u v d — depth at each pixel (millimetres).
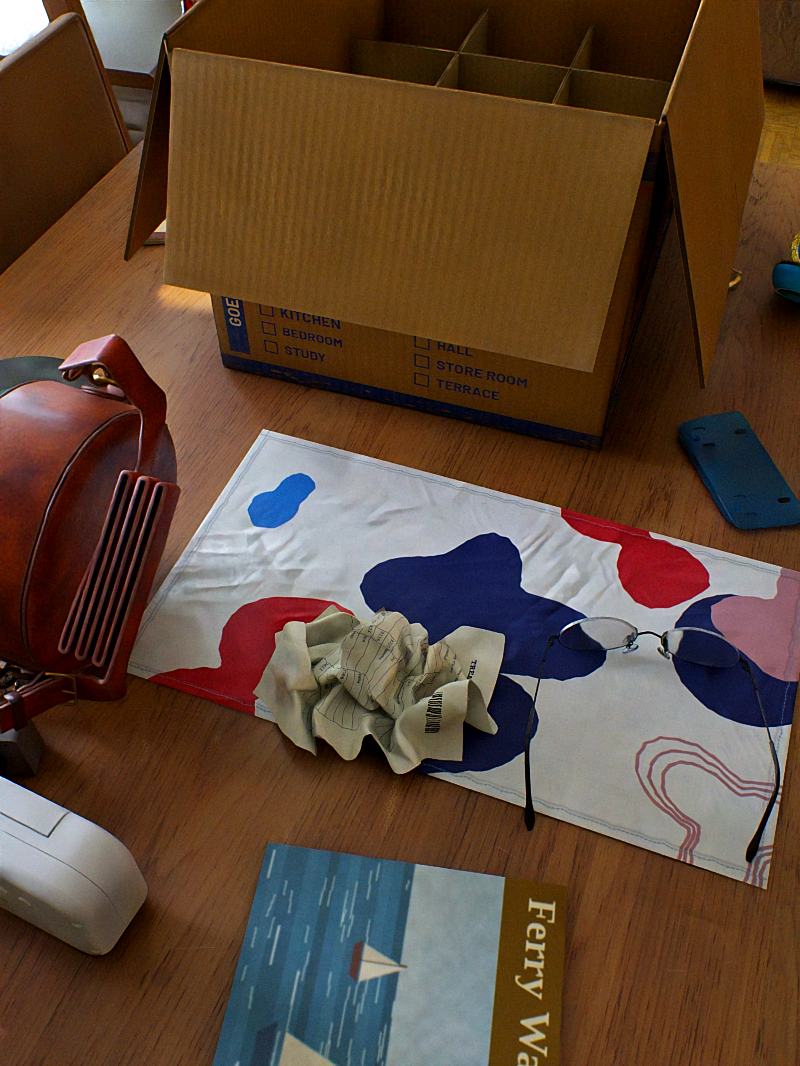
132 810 655
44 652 632
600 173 658
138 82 1563
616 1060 557
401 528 805
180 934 604
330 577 774
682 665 719
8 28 1655
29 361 940
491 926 597
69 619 588
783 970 586
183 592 767
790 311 978
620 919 606
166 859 634
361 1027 562
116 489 583
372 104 686
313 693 691
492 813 651
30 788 666
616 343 771
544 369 812
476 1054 553
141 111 1901
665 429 876
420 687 680
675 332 960
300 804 656
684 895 615
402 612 752
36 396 638
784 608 750
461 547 791
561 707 698
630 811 649
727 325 966
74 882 537
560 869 626
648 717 692
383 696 665
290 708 673
